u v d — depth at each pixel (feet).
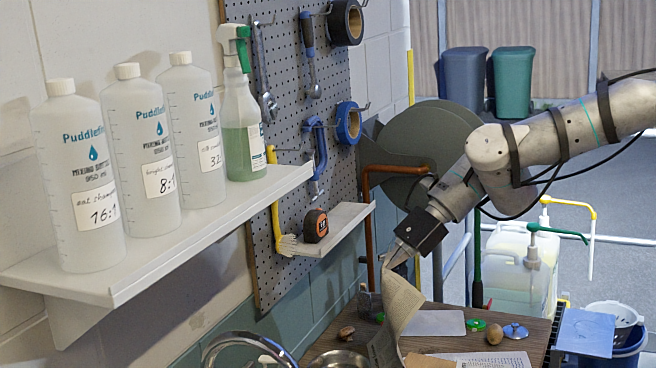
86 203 2.485
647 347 9.575
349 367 5.001
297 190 4.854
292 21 4.606
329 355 5.052
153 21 3.412
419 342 5.332
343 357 5.058
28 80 2.732
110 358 3.293
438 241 4.555
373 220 6.558
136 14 3.292
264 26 4.270
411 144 5.855
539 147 4.007
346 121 5.294
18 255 2.747
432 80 36.030
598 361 8.475
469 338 5.330
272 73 4.406
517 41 33.415
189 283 3.857
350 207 5.443
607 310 9.286
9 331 2.738
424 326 5.553
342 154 5.555
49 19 2.805
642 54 31.055
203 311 4.006
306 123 4.815
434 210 4.591
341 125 5.272
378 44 6.351
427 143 5.785
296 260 4.917
